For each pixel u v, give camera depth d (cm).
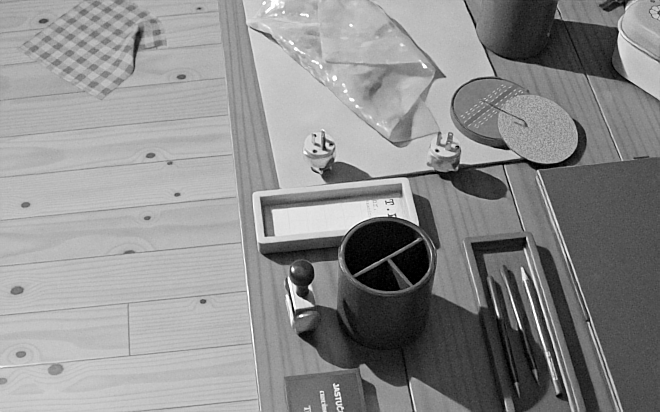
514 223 114.2
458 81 127.3
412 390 101.0
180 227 207.2
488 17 128.2
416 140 121.0
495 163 119.5
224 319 193.8
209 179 215.2
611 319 103.6
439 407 99.8
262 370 102.1
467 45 131.5
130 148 220.2
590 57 131.4
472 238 110.5
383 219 101.6
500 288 108.0
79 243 204.2
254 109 124.3
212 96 230.3
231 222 208.2
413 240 102.4
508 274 108.2
